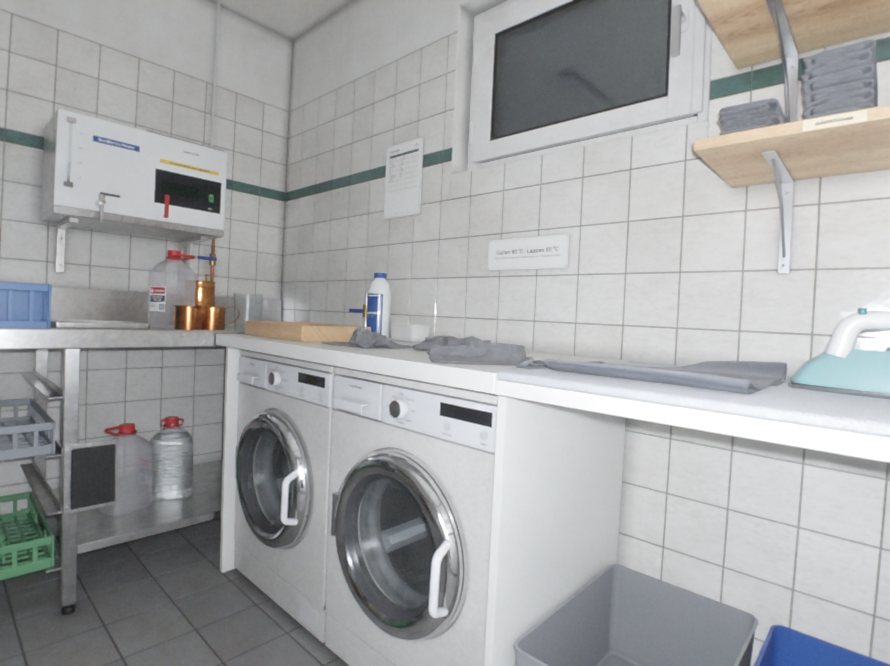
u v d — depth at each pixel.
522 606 1.038
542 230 1.599
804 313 1.117
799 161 1.002
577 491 1.197
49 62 1.922
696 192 1.281
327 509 1.426
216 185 2.145
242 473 1.712
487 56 1.852
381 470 1.189
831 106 0.847
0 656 1.306
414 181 2.004
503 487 0.963
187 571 1.814
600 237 1.462
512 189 1.684
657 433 1.339
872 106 0.810
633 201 1.395
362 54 2.268
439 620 1.059
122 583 1.706
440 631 1.084
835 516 1.070
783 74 1.149
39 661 1.301
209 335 1.771
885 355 0.776
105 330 1.532
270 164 2.645
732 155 0.992
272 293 2.692
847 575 1.052
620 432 1.371
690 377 0.769
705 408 0.678
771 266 1.164
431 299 1.935
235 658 1.371
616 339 1.424
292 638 1.475
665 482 1.323
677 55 1.327
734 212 1.220
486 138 1.850
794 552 1.120
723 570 1.223
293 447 1.487
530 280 1.627
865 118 0.793
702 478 1.260
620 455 1.380
